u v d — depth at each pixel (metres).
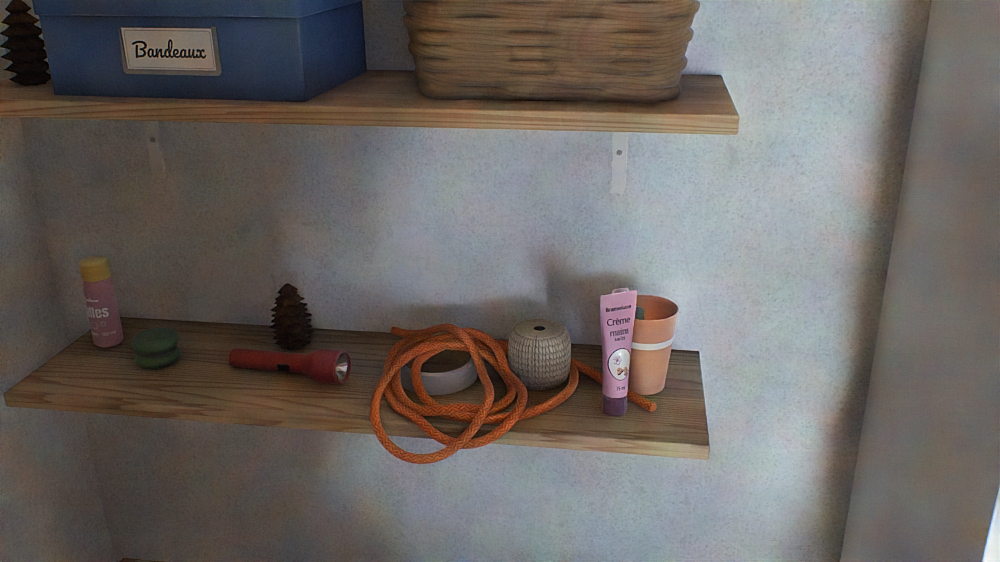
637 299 1.028
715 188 1.035
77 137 1.137
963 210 0.790
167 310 1.213
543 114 0.811
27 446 1.184
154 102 0.869
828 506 1.169
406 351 1.041
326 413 0.981
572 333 1.132
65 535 1.274
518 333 1.014
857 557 1.086
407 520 1.284
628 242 1.076
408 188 1.093
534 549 1.268
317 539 1.323
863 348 1.080
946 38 0.856
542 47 0.830
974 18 0.786
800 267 1.054
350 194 1.108
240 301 1.190
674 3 0.797
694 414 0.970
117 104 0.873
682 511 1.206
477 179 1.075
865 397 1.103
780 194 1.026
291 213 1.130
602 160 1.043
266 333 1.172
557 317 1.127
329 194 1.113
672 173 1.036
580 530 1.244
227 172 1.123
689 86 0.919
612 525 1.232
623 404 0.966
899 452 0.940
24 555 1.189
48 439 1.226
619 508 1.220
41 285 1.196
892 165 0.994
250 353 1.067
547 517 1.244
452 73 0.856
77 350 1.131
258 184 1.122
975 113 0.773
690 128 0.796
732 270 1.069
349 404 0.998
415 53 0.861
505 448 1.212
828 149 0.999
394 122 0.836
